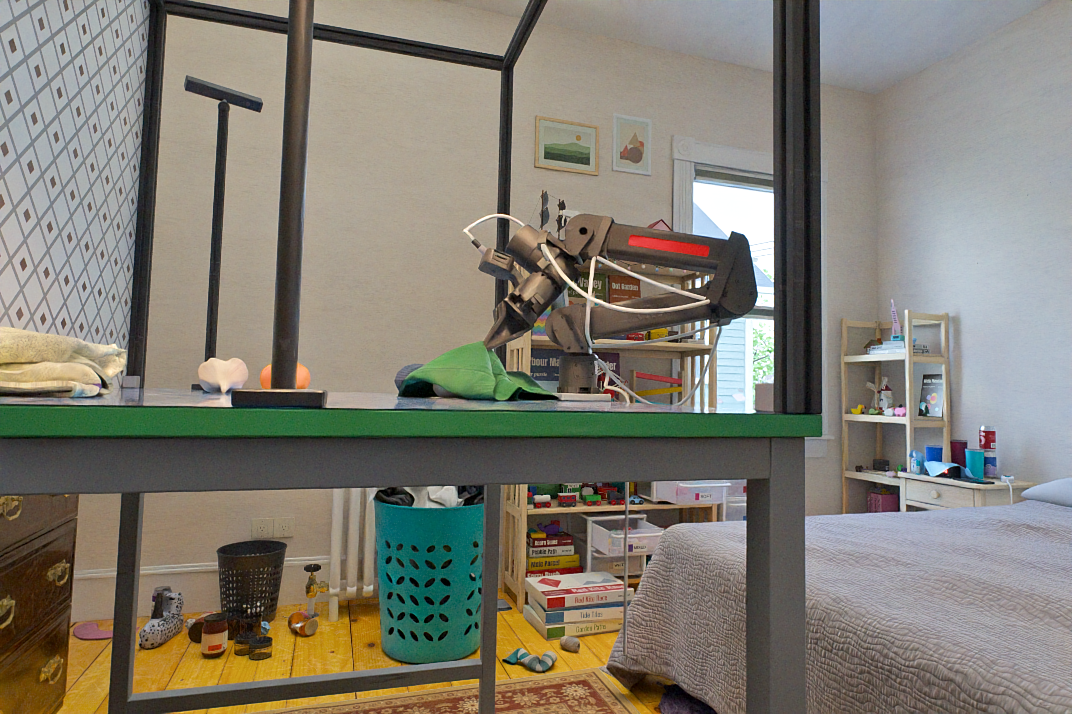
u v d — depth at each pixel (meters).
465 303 2.983
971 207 3.248
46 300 1.057
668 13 3.084
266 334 2.700
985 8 2.990
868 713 1.195
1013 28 3.081
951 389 3.312
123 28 1.343
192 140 2.649
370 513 2.540
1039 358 2.906
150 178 1.481
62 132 1.089
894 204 3.699
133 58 1.408
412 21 2.973
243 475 0.425
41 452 0.393
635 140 3.306
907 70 3.571
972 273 3.229
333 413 0.435
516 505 2.750
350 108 2.861
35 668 1.466
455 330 2.961
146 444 0.410
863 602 1.293
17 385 0.516
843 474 3.582
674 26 3.193
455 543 2.111
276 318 0.459
